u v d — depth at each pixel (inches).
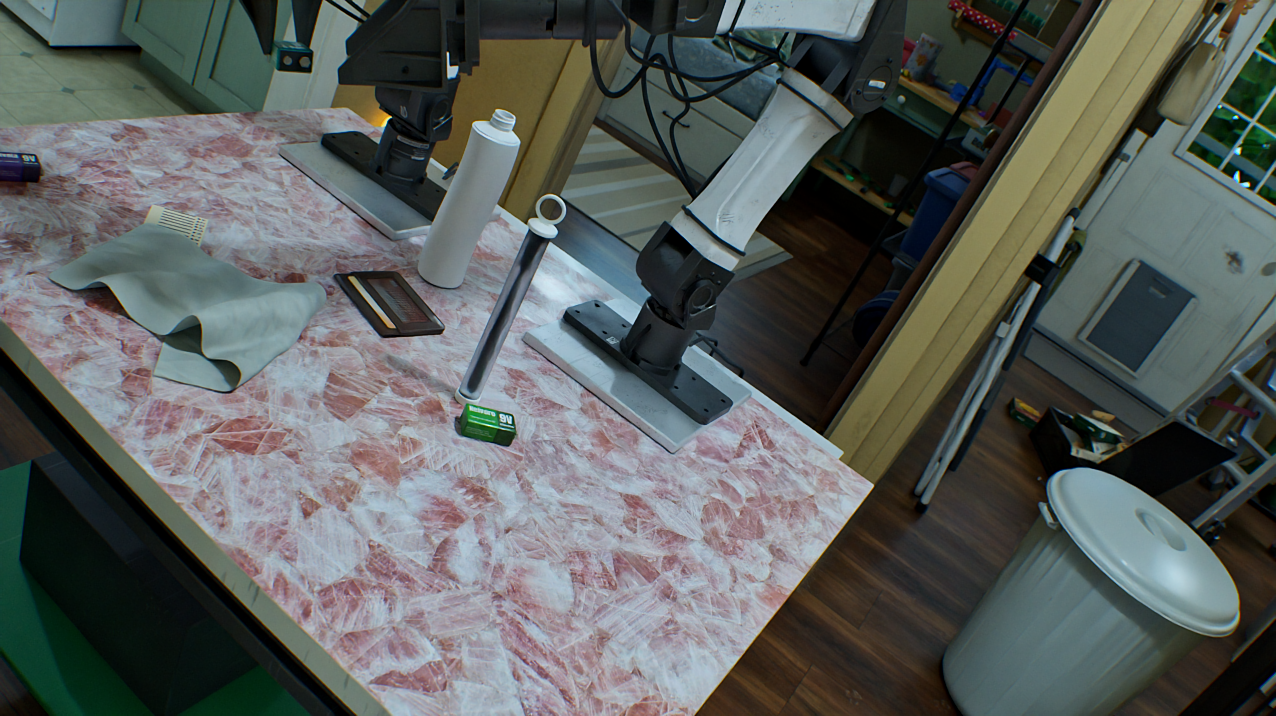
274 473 27.68
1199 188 165.07
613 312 43.68
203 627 37.45
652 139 169.75
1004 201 67.22
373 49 26.74
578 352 40.18
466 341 38.07
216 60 101.47
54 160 35.76
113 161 37.57
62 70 102.93
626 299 47.80
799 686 73.30
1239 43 156.34
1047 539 72.83
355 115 51.98
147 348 29.56
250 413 29.29
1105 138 63.39
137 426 26.72
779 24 32.20
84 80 103.22
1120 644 68.34
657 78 166.66
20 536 43.46
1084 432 131.31
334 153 45.78
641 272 39.37
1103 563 67.01
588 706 25.68
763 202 37.88
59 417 27.93
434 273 40.13
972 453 123.77
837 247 172.27
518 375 37.68
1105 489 74.30
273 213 39.70
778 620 78.88
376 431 31.24
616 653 27.76
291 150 44.09
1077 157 64.69
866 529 96.74
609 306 44.94
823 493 40.34
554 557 30.01
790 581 34.26
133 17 106.23
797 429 44.32
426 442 31.90
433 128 43.26
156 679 38.56
